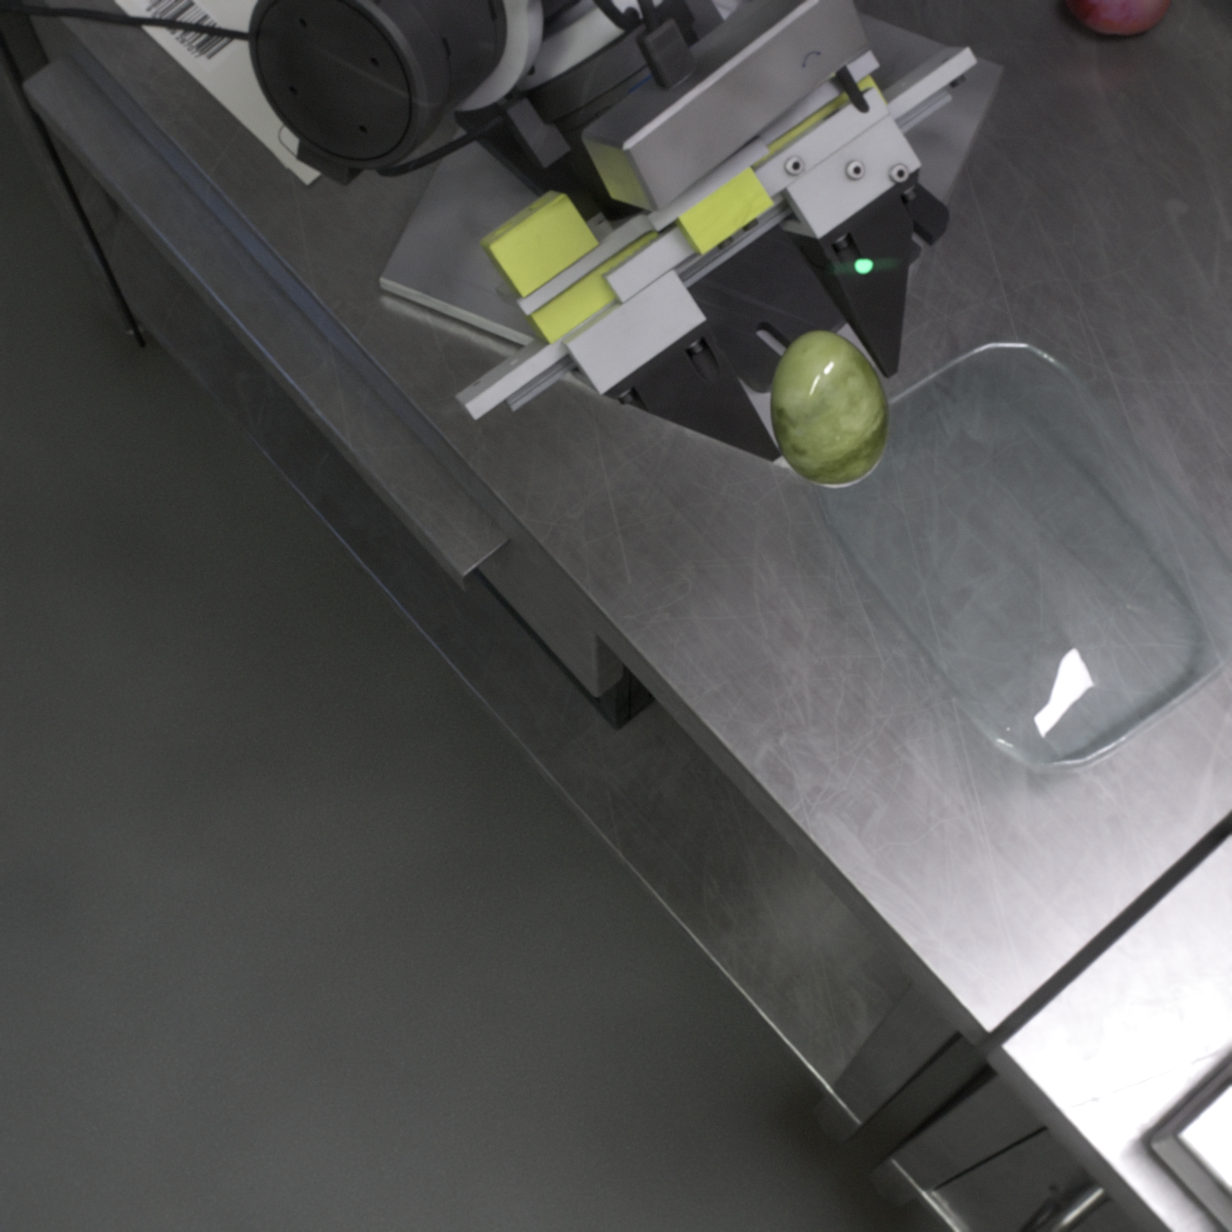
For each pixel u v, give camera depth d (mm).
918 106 750
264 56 655
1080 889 972
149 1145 1819
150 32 1110
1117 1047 950
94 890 1887
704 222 716
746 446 769
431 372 1053
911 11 1114
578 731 1722
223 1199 1805
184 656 1953
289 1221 1799
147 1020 1852
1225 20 1112
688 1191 1805
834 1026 1649
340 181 674
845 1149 1815
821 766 991
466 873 1890
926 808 985
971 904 971
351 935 1874
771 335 1043
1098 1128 940
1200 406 1045
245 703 1939
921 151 1074
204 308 1838
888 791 987
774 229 1050
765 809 1014
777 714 999
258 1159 1815
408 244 1060
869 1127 1820
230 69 1103
